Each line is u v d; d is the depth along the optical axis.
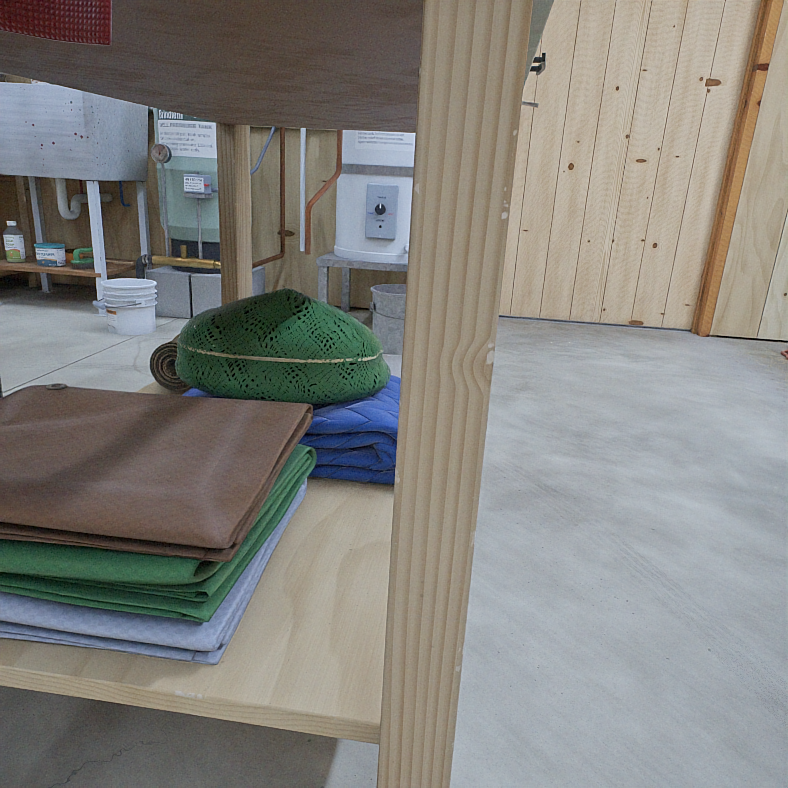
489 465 1.493
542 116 2.874
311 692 0.468
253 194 3.071
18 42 0.509
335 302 3.169
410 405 0.276
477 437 0.276
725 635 0.963
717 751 0.764
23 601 0.498
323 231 3.074
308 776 0.702
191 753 0.723
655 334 2.962
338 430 0.773
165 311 2.783
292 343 0.772
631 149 2.862
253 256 3.161
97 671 0.478
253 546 0.564
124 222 3.206
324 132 2.939
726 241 2.827
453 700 0.319
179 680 0.473
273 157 3.006
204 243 2.722
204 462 0.576
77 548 0.482
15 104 2.509
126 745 0.729
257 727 0.760
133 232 3.214
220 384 0.781
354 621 0.544
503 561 1.116
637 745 0.765
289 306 0.801
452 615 0.304
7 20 0.184
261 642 0.515
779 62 2.609
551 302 3.109
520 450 1.587
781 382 2.294
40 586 0.489
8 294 3.070
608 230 2.975
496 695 0.825
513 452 1.573
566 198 2.960
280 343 0.772
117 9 0.378
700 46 2.711
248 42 0.449
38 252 2.759
